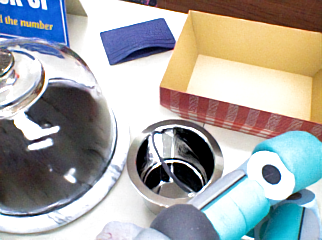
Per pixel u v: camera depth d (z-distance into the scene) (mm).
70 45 457
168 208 107
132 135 367
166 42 443
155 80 414
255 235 180
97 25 480
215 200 108
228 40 378
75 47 454
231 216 105
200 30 382
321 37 346
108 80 416
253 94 359
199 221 100
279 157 122
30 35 455
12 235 307
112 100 377
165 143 315
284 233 112
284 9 564
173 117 380
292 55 365
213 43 385
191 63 378
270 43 365
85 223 311
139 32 456
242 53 381
